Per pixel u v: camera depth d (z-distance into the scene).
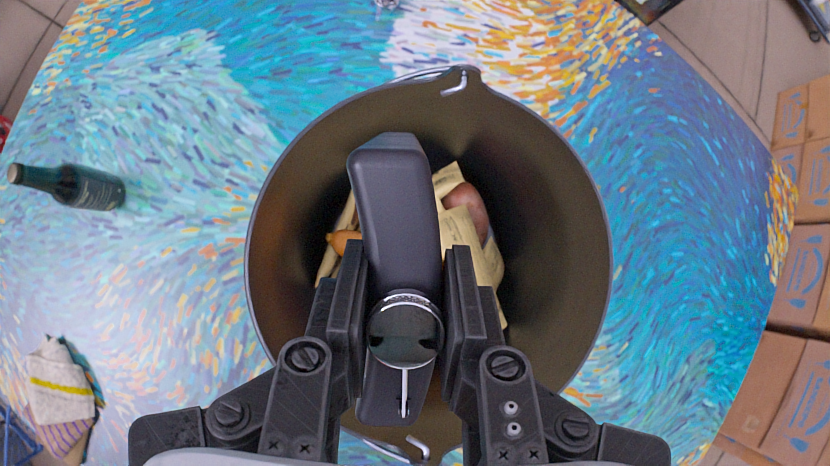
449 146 0.467
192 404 0.507
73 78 0.476
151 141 0.502
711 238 0.629
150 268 0.502
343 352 0.091
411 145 0.120
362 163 0.103
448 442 0.339
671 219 0.614
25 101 0.456
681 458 0.624
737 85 1.715
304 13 0.535
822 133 1.320
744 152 0.649
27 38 1.183
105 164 0.490
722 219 0.634
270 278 0.353
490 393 0.079
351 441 0.539
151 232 0.503
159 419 0.070
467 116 0.390
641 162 0.606
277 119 0.530
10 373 0.445
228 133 0.520
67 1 1.222
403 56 0.554
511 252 0.532
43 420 0.390
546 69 0.584
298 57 0.534
